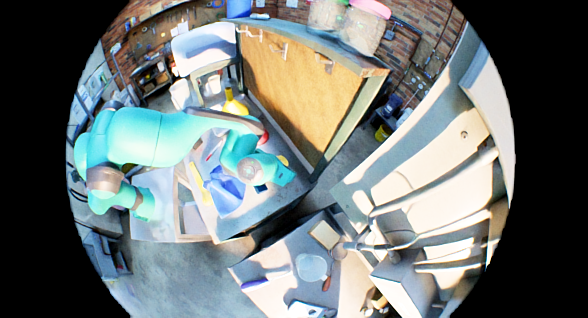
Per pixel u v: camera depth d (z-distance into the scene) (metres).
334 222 0.513
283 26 0.217
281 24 0.234
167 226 0.425
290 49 0.345
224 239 0.490
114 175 0.105
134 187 0.346
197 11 1.292
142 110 0.141
